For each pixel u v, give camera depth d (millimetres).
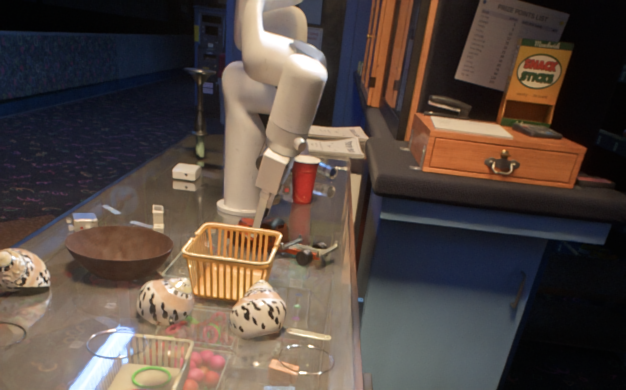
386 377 2038
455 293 1851
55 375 2409
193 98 11199
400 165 1645
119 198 1382
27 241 1054
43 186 4817
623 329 3076
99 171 5466
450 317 1898
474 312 1883
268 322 805
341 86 6420
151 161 1735
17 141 6167
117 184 1474
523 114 1865
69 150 6088
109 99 9746
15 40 7280
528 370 2906
